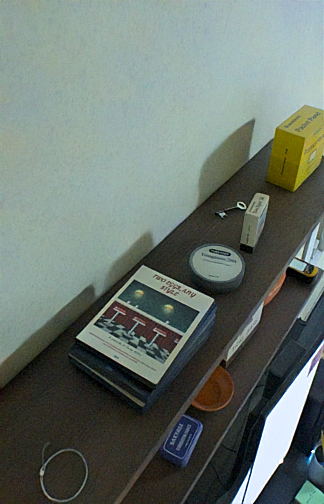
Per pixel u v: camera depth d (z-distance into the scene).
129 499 0.853
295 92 1.261
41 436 0.608
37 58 0.509
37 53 0.507
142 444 0.605
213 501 1.535
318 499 1.538
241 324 0.759
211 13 0.770
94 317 0.689
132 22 0.617
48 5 0.497
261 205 0.865
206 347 0.722
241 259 0.835
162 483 0.876
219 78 0.873
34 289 0.644
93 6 0.550
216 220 0.962
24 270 0.613
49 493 0.556
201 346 0.724
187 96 0.800
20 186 0.555
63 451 0.594
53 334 0.720
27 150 0.544
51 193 0.604
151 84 0.701
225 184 1.063
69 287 0.711
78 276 0.721
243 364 1.080
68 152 0.603
